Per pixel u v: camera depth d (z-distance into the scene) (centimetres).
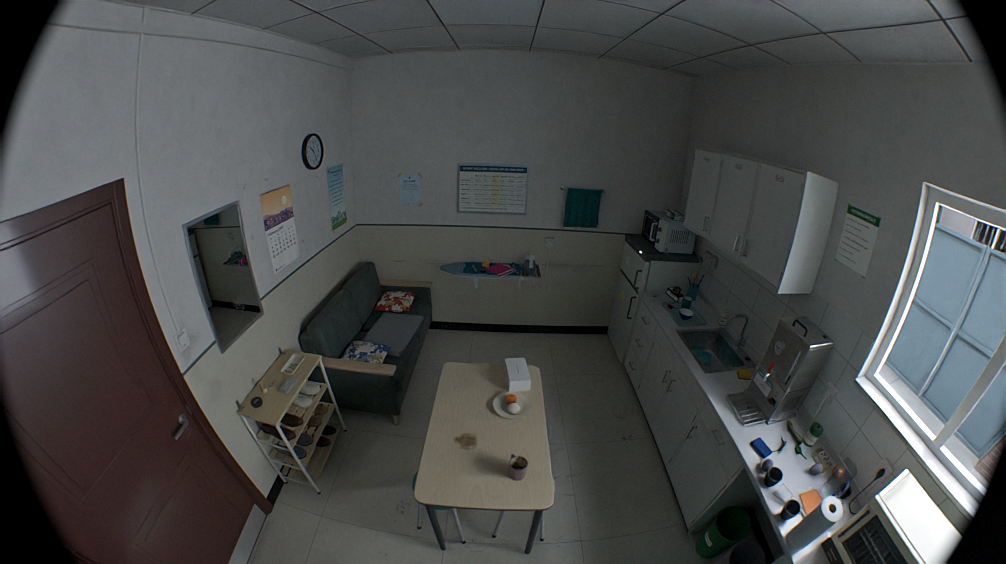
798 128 136.3
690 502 148.4
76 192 37.7
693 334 213.6
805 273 130.7
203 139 105.0
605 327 358.0
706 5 99.3
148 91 61.1
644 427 236.6
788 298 155.2
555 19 161.9
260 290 166.6
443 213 308.2
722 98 213.1
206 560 67.7
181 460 81.7
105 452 39.9
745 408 140.3
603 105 267.7
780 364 127.0
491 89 263.2
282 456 156.1
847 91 89.0
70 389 32.2
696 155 216.3
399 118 271.7
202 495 86.9
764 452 110.0
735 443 121.1
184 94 83.3
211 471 100.4
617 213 308.1
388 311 299.3
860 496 63.9
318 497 160.9
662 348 222.6
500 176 293.7
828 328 119.3
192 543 65.0
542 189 299.5
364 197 300.5
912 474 40.7
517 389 176.4
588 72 255.9
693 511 142.3
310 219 223.6
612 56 233.6
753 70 166.5
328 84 217.2
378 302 302.1
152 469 61.7
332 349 218.1
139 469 54.3
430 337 343.5
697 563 123.1
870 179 87.4
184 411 93.3
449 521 163.1
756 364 174.2
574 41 206.2
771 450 109.9
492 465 131.7
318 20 133.8
